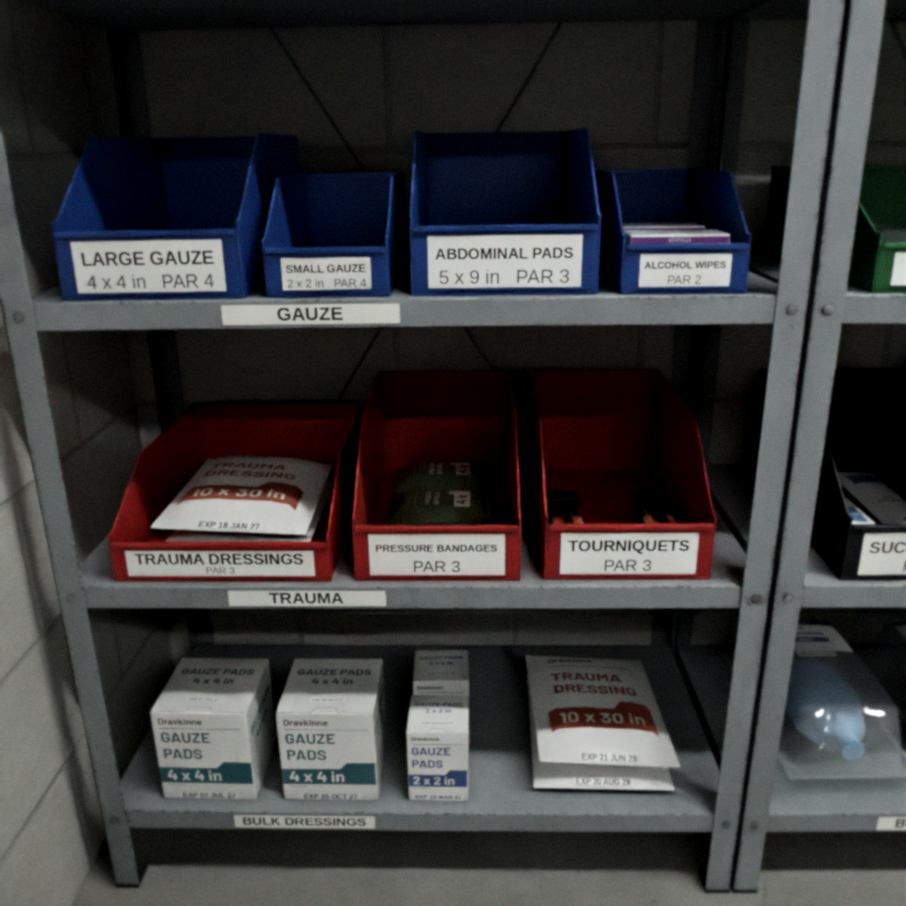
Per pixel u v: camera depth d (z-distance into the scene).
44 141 1.146
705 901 1.206
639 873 1.256
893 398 1.339
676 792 1.218
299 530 1.101
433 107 1.287
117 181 1.106
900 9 1.128
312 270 0.946
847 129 0.866
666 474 1.297
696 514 1.124
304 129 1.302
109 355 1.354
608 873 1.257
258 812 1.194
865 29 0.834
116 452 1.380
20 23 1.082
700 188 1.115
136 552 1.070
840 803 1.191
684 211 1.173
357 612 1.592
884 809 1.178
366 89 1.280
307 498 1.191
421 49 1.259
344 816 1.192
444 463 1.370
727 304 0.934
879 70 1.254
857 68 0.846
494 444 1.406
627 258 0.932
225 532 1.132
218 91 1.286
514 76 1.269
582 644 1.605
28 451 1.104
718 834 1.185
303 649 1.583
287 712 1.166
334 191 1.177
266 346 1.421
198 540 1.127
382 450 1.391
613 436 1.398
